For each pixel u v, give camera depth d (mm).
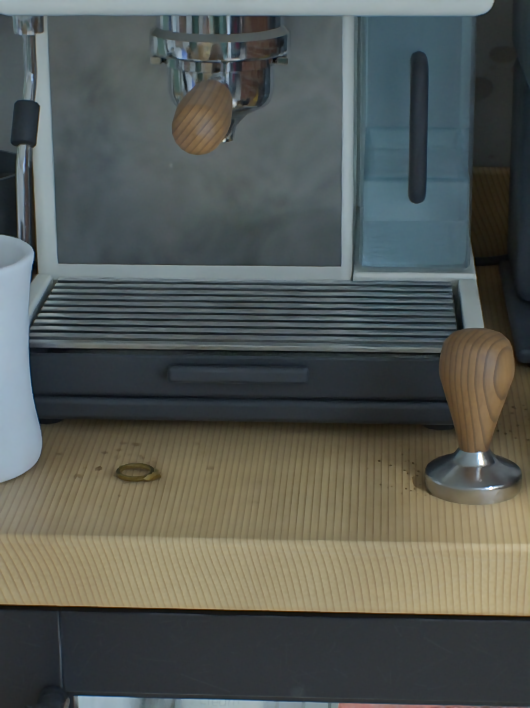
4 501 967
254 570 923
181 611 996
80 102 1131
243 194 1144
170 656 1002
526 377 1142
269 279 1163
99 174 1146
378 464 1011
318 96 1121
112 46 1119
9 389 979
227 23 1023
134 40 1117
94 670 1008
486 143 1392
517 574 915
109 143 1139
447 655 991
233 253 1157
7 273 953
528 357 1140
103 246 1161
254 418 1047
